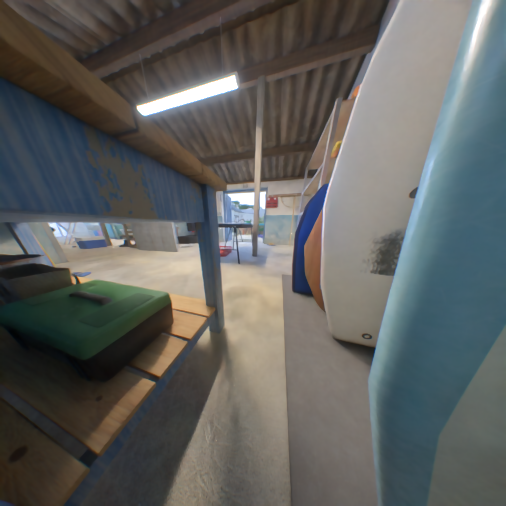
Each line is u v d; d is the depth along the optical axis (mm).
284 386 397
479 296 85
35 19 1001
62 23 1034
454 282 89
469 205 79
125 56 1217
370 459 270
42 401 246
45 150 127
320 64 1265
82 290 413
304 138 2080
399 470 143
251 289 1007
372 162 364
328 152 928
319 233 668
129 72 1555
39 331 261
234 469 261
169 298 412
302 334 583
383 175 365
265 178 3121
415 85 302
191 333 404
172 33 1069
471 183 77
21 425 216
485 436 101
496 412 95
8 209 114
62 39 1140
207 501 230
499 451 100
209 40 1258
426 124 316
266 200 3233
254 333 593
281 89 1565
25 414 334
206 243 439
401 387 122
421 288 101
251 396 373
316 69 1378
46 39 99
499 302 81
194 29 1047
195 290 984
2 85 106
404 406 123
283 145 2228
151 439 296
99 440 202
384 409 138
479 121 72
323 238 475
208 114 1885
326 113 1742
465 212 81
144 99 1780
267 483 247
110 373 278
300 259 877
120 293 397
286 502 230
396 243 401
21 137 115
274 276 1276
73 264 1603
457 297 90
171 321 435
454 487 121
